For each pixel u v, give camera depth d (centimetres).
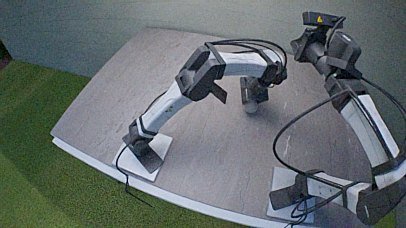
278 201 54.3
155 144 69.1
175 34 122.5
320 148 68.8
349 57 28.2
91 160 65.8
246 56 50.0
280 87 90.9
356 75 30.4
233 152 69.0
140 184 61.1
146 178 60.8
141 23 133.4
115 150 68.8
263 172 63.7
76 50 185.8
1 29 202.4
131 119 78.2
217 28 118.9
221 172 64.1
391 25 65.1
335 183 33.1
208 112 80.7
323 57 35.9
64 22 153.5
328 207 53.1
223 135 73.7
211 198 58.3
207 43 46.4
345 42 28.0
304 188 45.1
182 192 59.6
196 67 48.2
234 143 71.4
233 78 94.3
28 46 215.7
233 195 58.8
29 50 224.5
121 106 82.7
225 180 62.3
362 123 26.3
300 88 90.9
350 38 29.4
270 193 56.3
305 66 103.3
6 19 174.9
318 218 51.1
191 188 60.5
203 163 66.3
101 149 68.7
